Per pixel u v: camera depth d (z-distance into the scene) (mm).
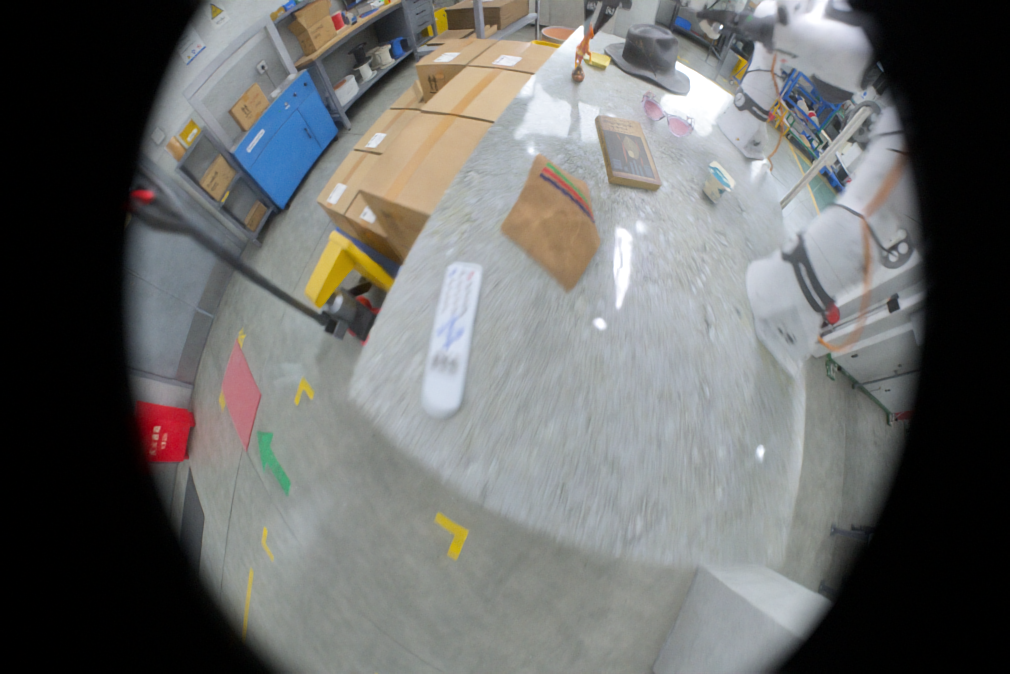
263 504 657
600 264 337
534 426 266
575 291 323
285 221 1416
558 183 318
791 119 2489
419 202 531
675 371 280
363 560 665
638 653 466
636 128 433
